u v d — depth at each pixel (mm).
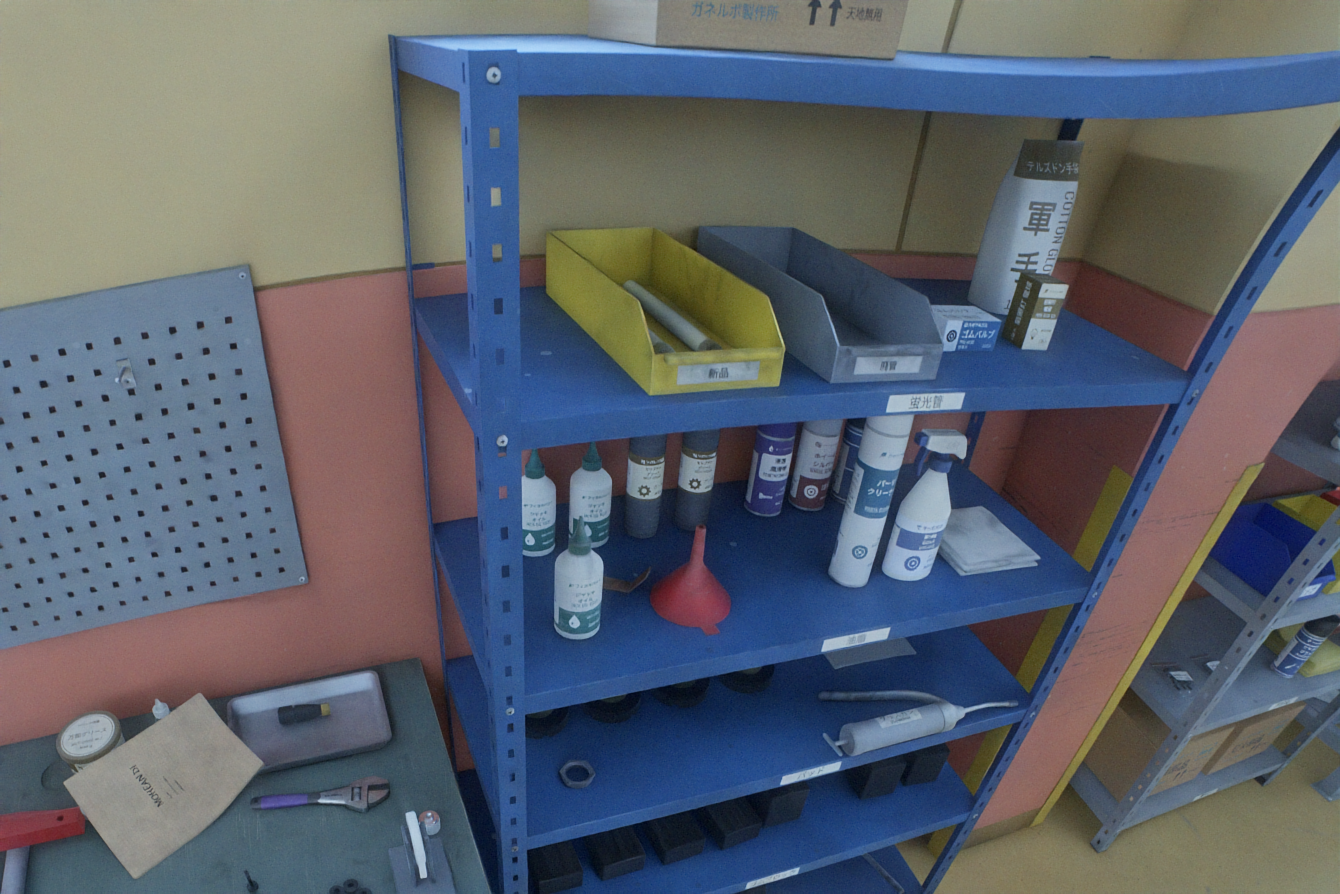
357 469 1258
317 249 1007
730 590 1251
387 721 1403
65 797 1315
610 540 1338
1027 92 687
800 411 894
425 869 1126
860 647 1623
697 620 1183
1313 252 1099
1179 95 731
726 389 879
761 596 1243
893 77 648
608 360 929
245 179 916
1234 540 1696
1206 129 1088
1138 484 1185
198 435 1120
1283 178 1018
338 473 1253
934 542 1234
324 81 864
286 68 843
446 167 978
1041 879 2164
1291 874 2153
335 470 1248
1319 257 1110
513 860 1661
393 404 1200
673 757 1422
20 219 864
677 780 1386
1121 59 1018
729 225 1137
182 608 1312
